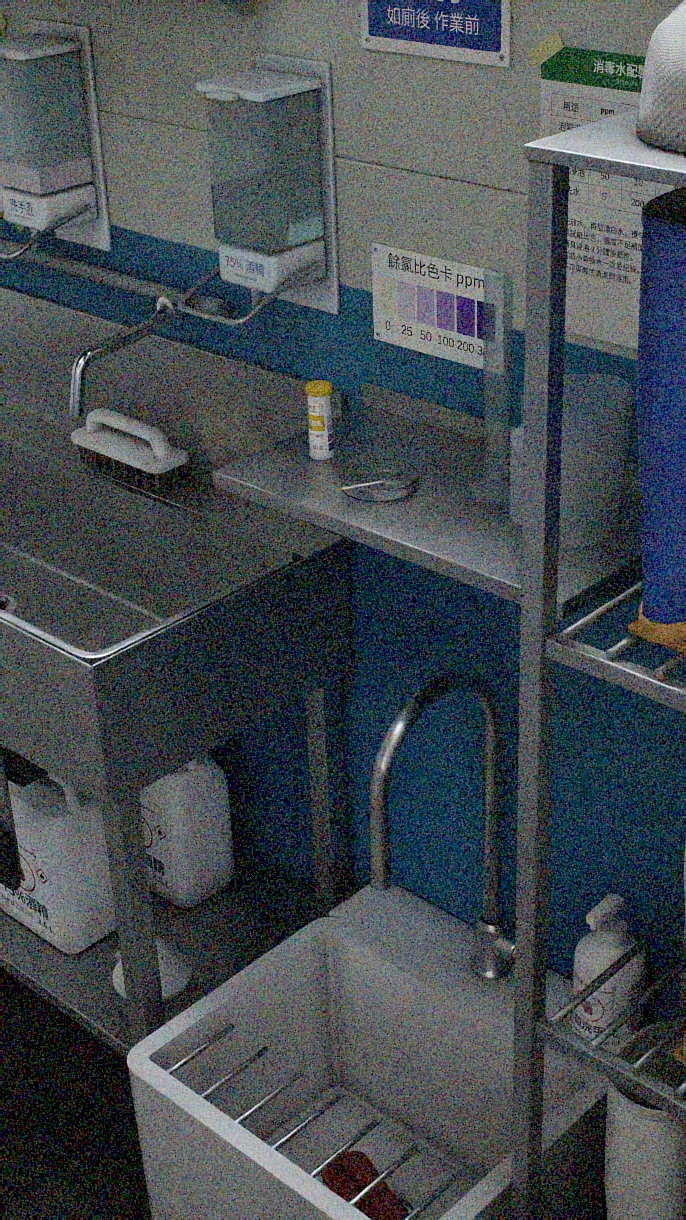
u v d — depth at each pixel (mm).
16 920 2523
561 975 2233
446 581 2110
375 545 1777
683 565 1435
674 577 1440
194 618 2026
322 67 1916
